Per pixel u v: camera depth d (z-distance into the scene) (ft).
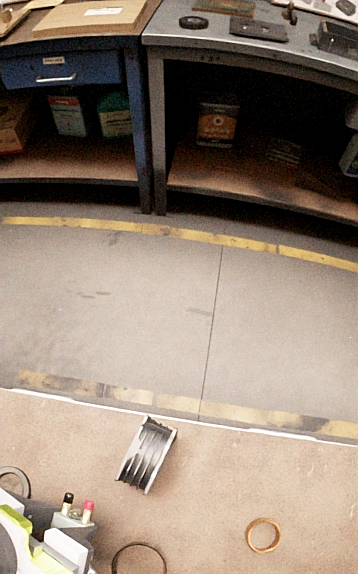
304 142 4.616
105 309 4.699
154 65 2.593
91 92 4.641
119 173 4.403
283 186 4.367
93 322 4.657
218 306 4.710
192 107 4.788
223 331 4.628
